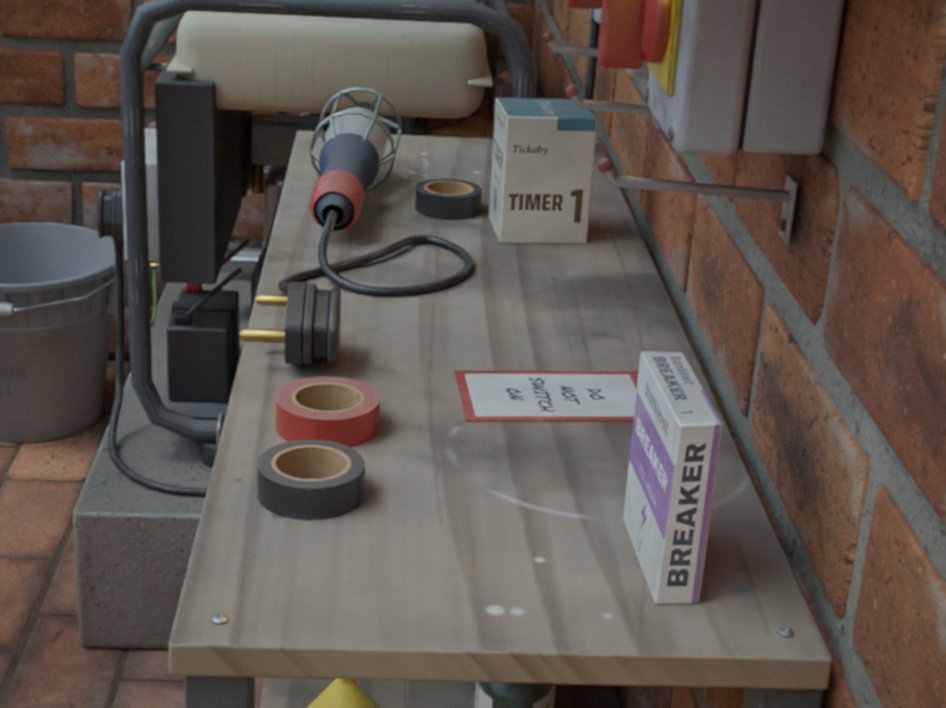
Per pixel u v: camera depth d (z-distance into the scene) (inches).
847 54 28.82
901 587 24.97
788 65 29.07
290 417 34.55
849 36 28.73
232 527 31.10
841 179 29.58
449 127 69.11
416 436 35.43
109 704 65.75
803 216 31.64
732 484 34.01
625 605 29.13
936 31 24.22
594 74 61.05
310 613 28.31
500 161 48.36
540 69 87.65
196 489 68.15
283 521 31.43
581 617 28.66
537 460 34.61
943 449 23.24
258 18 65.48
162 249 68.21
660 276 48.54
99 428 90.12
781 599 29.62
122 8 90.93
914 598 24.34
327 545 30.63
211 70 65.69
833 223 29.85
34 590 73.67
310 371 38.56
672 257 45.43
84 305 85.42
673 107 29.77
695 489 28.28
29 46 91.77
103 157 94.37
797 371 31.56
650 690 47.86
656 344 41.43
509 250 48.06
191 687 27.78
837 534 28.49
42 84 92.51
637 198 53.42
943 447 23.24
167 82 65.39
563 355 40.38
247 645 27.29
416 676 27.64
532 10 91.88
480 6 63.63
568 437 35.79
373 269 45.79
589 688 52.26
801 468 31.07
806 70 29.12
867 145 27.42
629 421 36.75
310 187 53.21
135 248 66.89
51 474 84.54
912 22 25.25
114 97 92.96
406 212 51.13
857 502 27.51
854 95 28.29
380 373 38.67
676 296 45.74
